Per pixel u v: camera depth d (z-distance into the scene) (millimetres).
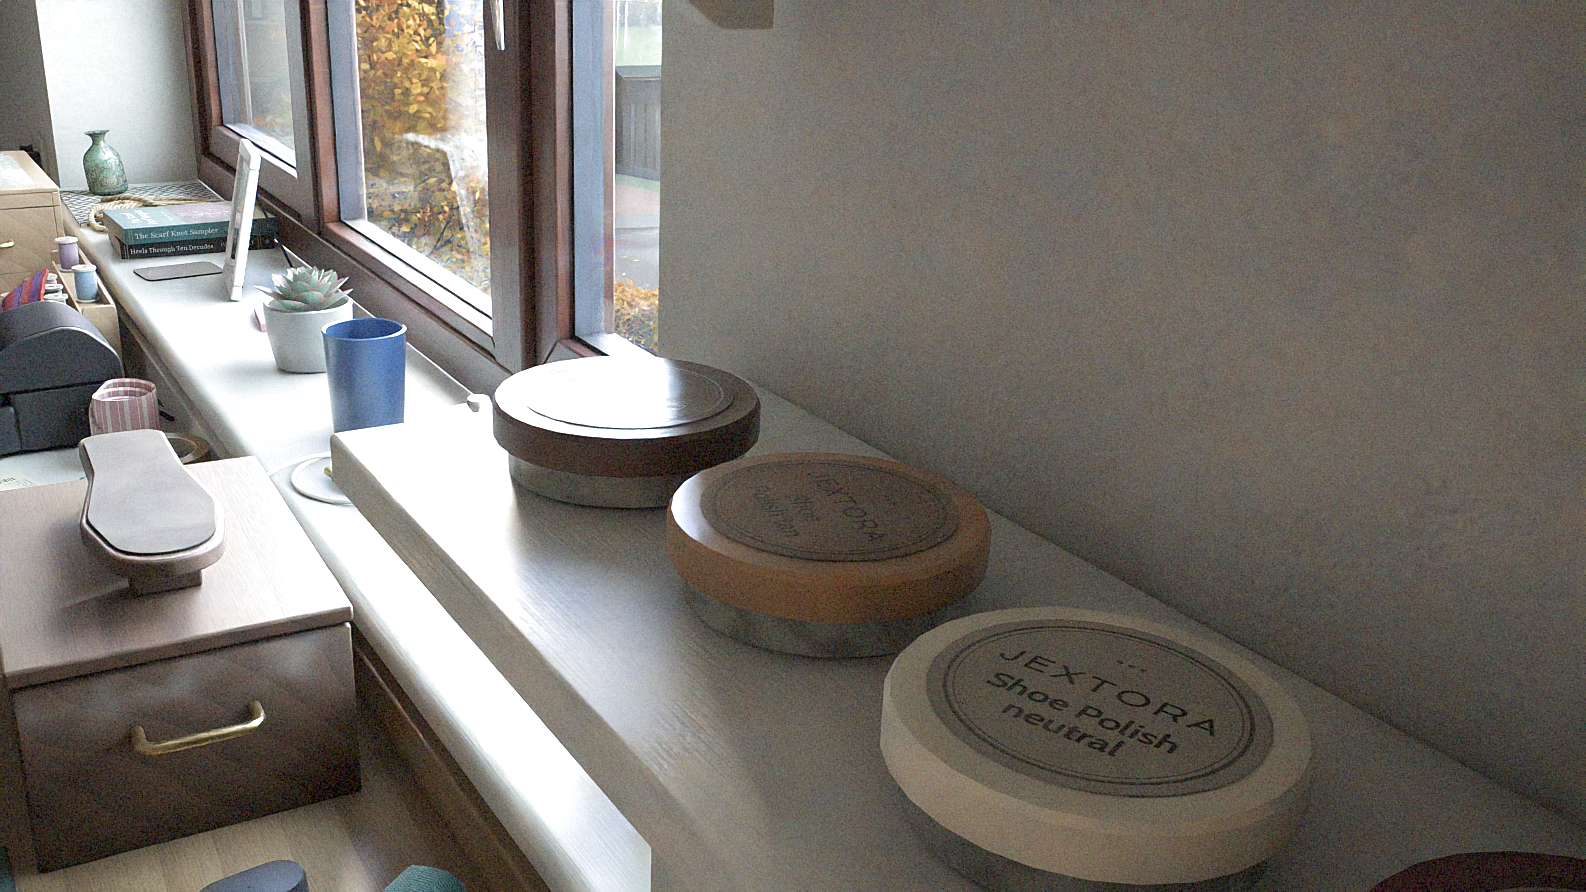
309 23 1766
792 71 493
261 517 1055
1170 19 351
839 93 472
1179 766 259
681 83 560
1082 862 246
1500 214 287
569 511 418
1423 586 315
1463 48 289
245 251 1728
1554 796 297
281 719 932
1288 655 350
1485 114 287
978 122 416
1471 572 305
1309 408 333
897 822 281
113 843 900
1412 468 313
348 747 963
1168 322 366
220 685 903
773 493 373
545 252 1269
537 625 351
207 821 928
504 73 1256
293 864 843
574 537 401
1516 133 282
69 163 2352
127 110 2374
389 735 1032
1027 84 396
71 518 1038
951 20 419
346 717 955
